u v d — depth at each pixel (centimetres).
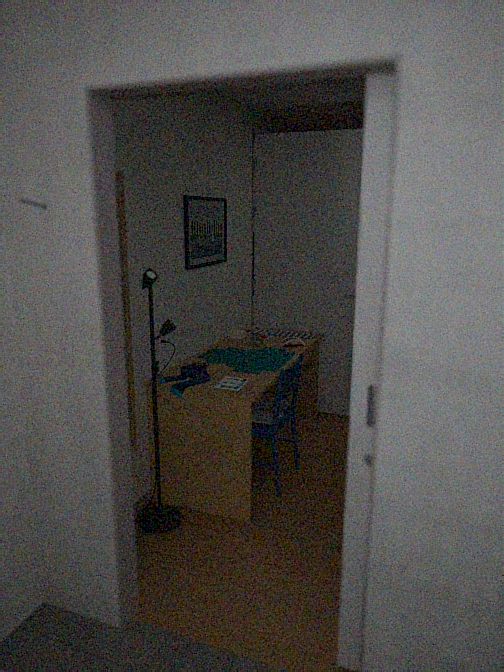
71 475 204.0
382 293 144.9
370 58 133.1
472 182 131.0
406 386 148.3
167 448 294.9
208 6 145.4
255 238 431.8
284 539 270.9
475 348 139.3
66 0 160.7
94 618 217.1
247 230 419.5
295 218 415.9
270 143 410.1
